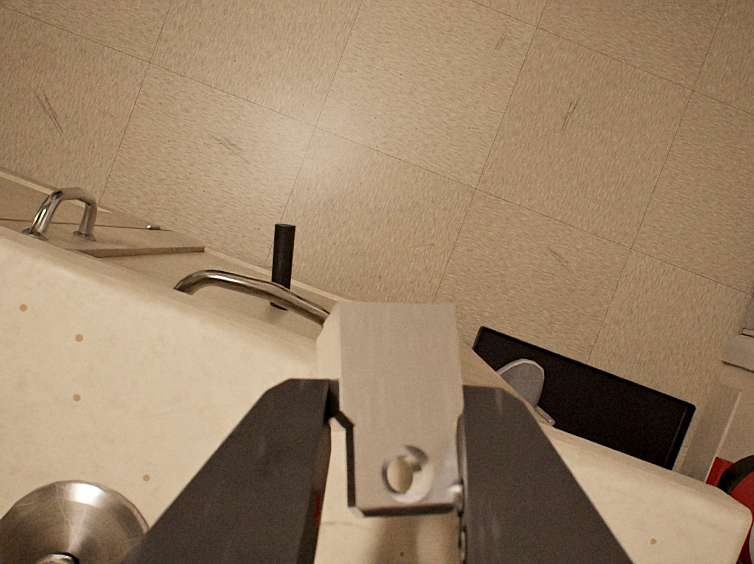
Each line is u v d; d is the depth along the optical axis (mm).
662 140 1213
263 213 1186
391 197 1195
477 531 131
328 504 294
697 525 303
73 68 1157
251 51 1170
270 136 1179
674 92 1209
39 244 302
